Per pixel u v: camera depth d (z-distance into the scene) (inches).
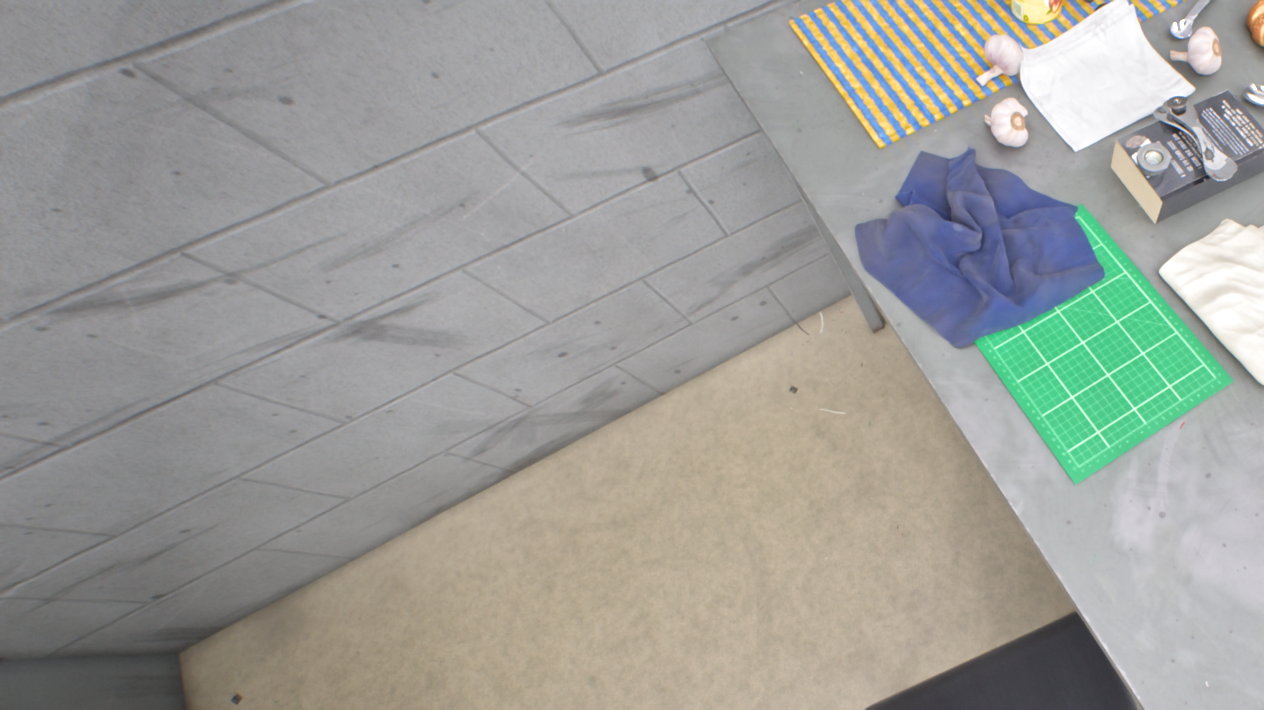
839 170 30.10
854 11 33.98
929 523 57.10
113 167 27.30
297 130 29.79
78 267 29.34
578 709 51.50
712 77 38.98
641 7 33.71
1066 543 23.47
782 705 51.56
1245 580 22.95
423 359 43.60
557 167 38.09
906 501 57.86
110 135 26.48
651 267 48.31
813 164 30.24
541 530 56.98
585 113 36.48
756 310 59.50
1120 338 26.56
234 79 27.21
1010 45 30.44
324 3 26.88
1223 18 33.89
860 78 32.14
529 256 41.81
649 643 53.37
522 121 34.94
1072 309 27.09
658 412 61.23
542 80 33.87
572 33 32.89
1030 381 25.83
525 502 57.95
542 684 52.21
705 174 44.32
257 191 30.81
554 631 53.75
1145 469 24.52
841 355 63.47
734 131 42.86
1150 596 22.75
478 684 52.23
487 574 55.55
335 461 46.37
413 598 54.81
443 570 55.69
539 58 32.96
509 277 42.23
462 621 54.08
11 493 35.64
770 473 58.90
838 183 29.81
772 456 59.52
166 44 25.31
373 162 32.55
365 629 53.87
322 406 42.16
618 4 33.00
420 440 49.29
